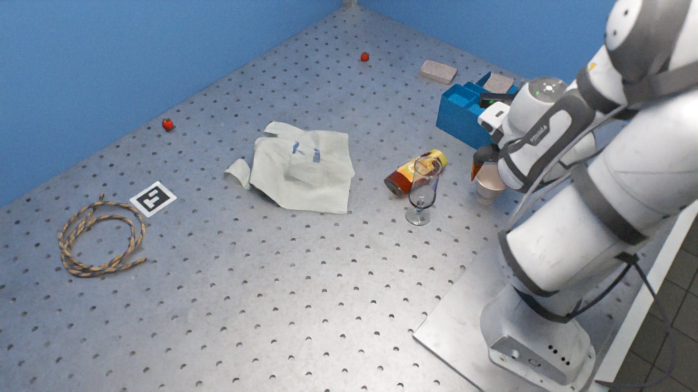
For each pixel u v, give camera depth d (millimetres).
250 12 1482
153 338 975
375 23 1743
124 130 1350
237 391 907
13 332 984
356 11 1797
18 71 1059
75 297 1034
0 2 967
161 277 1065
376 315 1006
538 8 1370
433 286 1051
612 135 1360
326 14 1771
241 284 1054
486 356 937
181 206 1195
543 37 1412
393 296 1035
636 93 506
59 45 1096
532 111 853
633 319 1005
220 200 1208
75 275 1065
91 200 1208
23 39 1033
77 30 1109
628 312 1015
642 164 509
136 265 1085
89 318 1003
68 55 1123
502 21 1469
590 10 1280
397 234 1140
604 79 651
